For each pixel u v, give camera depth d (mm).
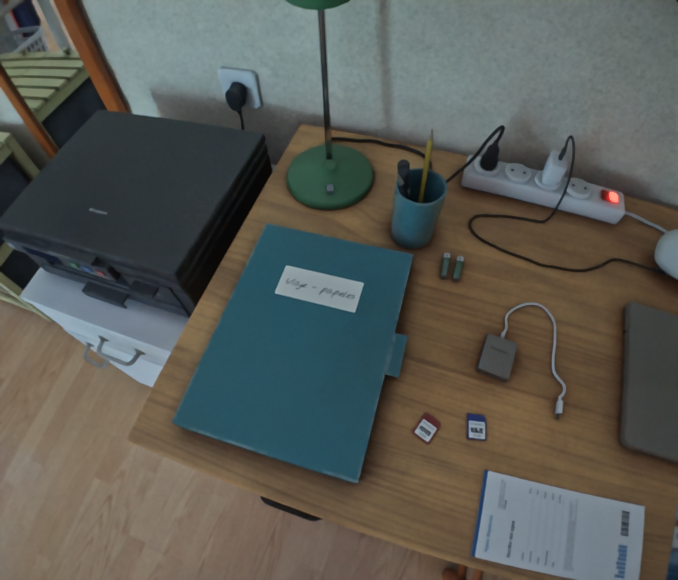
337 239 603
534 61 557
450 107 674
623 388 495
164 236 609
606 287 579
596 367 518
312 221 658
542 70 564
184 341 558
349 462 447
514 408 497
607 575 394
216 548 1063
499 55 569
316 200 662
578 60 531
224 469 472
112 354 951
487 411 496
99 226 626
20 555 1038
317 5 441
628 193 688
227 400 486
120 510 1113
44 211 650
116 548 1061
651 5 420
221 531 1085
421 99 679
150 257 590
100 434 1227
